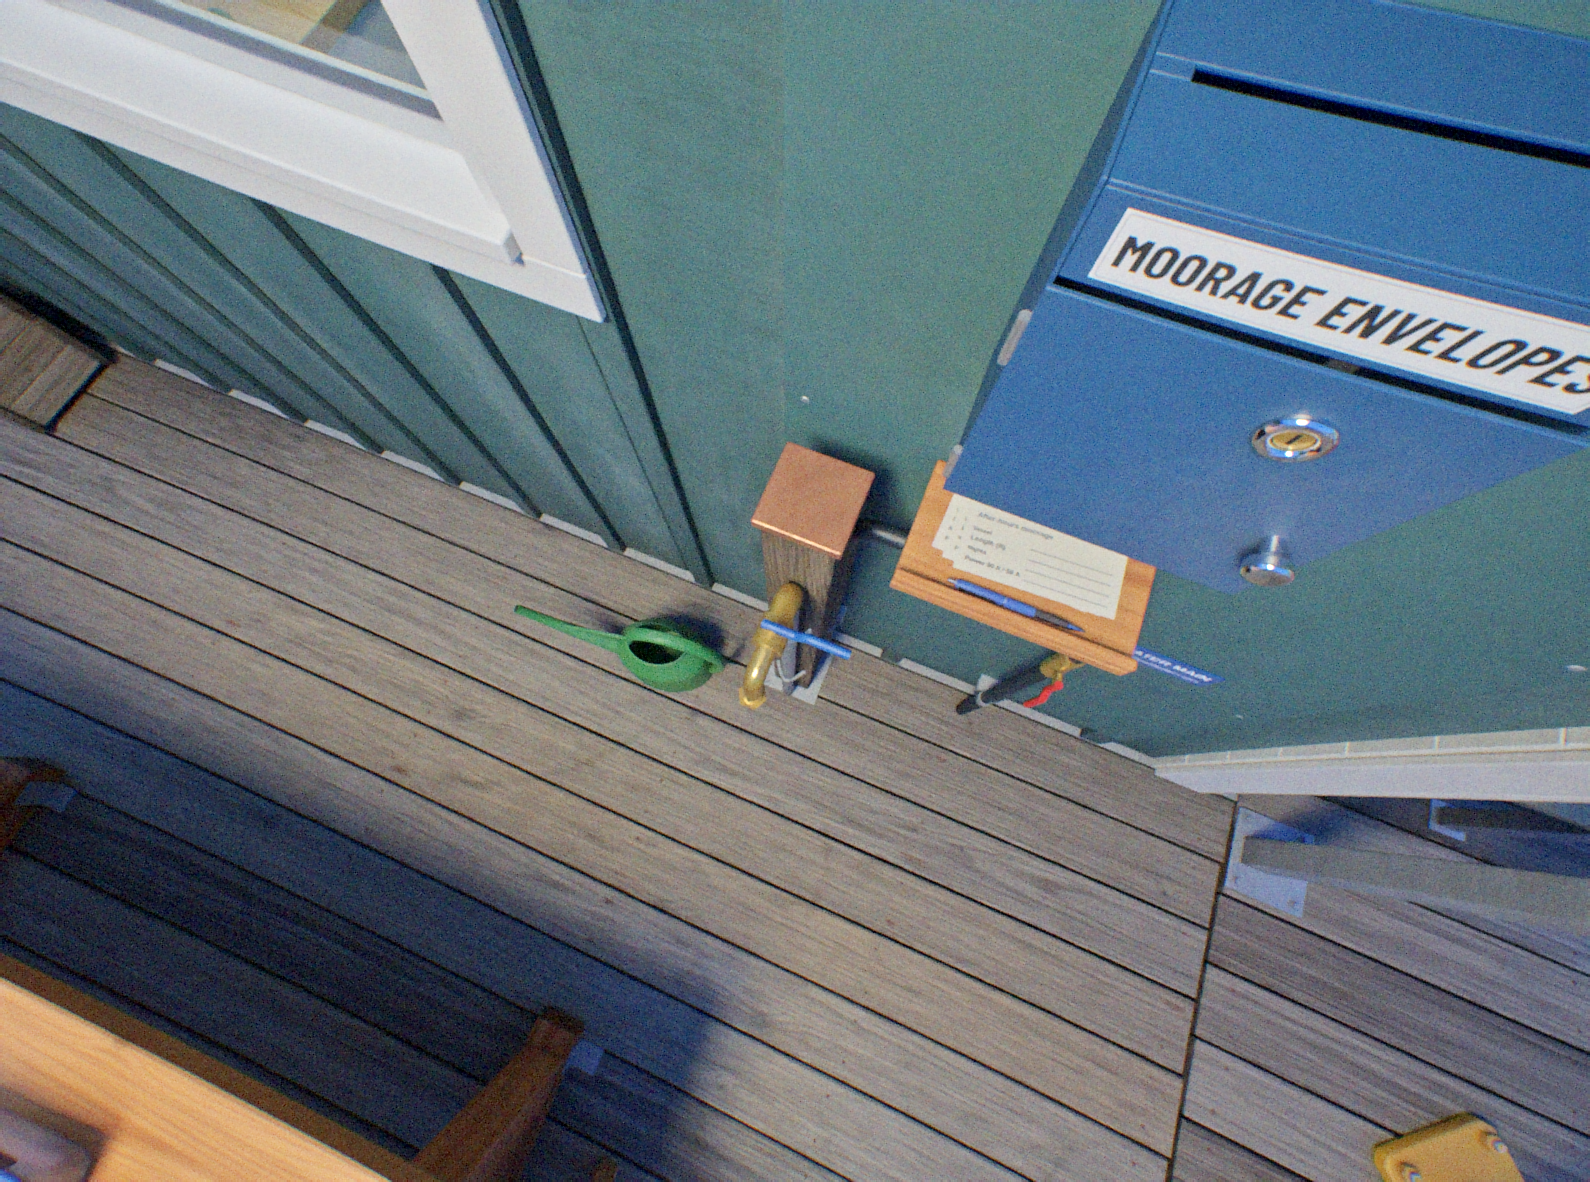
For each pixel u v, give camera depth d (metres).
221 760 1.592
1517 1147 1.345
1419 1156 1.314
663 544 1.567
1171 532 0.440
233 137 0.668
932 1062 1.388
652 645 1.657
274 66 0.658
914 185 0.434
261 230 0.874
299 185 0.678
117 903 1.505
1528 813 1.352
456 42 0.461
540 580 1.753
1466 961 1.437
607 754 1.584
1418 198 0.249
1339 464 0.331
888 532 0.831
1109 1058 1.388
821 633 1.089
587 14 0.440
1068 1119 1.357
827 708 1.610
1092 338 0.320
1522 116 0.259
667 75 0.456
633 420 0.948
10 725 1.625
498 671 1.648
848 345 0.608
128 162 0.898
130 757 1.598
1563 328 0.245
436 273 0.797
